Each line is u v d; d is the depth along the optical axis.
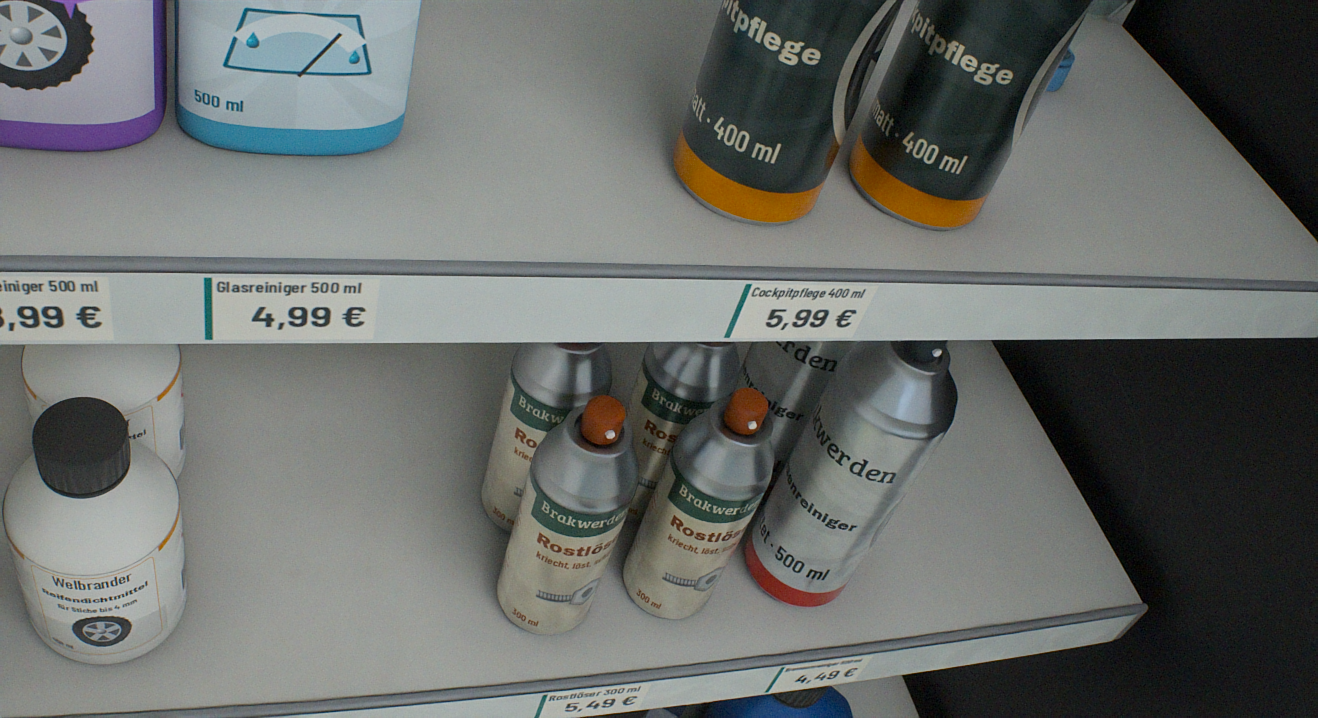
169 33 0.474
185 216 0.399
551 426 0.591
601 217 0.459
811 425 0.609
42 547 0.473
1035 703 0.871
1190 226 0.584
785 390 0.656
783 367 0.648
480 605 0.619
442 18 0.536
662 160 0.498
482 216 0.440
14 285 0.363
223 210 0.406
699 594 0.629
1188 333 0.566
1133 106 0.669
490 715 0.595
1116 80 0.690
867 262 0.484
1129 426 0.782
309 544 0.617
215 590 0.582
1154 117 0.667
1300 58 0.641
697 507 0.574
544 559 0.568
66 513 0.475
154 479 0.507
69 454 0.460
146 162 0.413
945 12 0.454
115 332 0.389
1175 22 0.734
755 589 0.674
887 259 0.489
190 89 0.410
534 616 0.602
